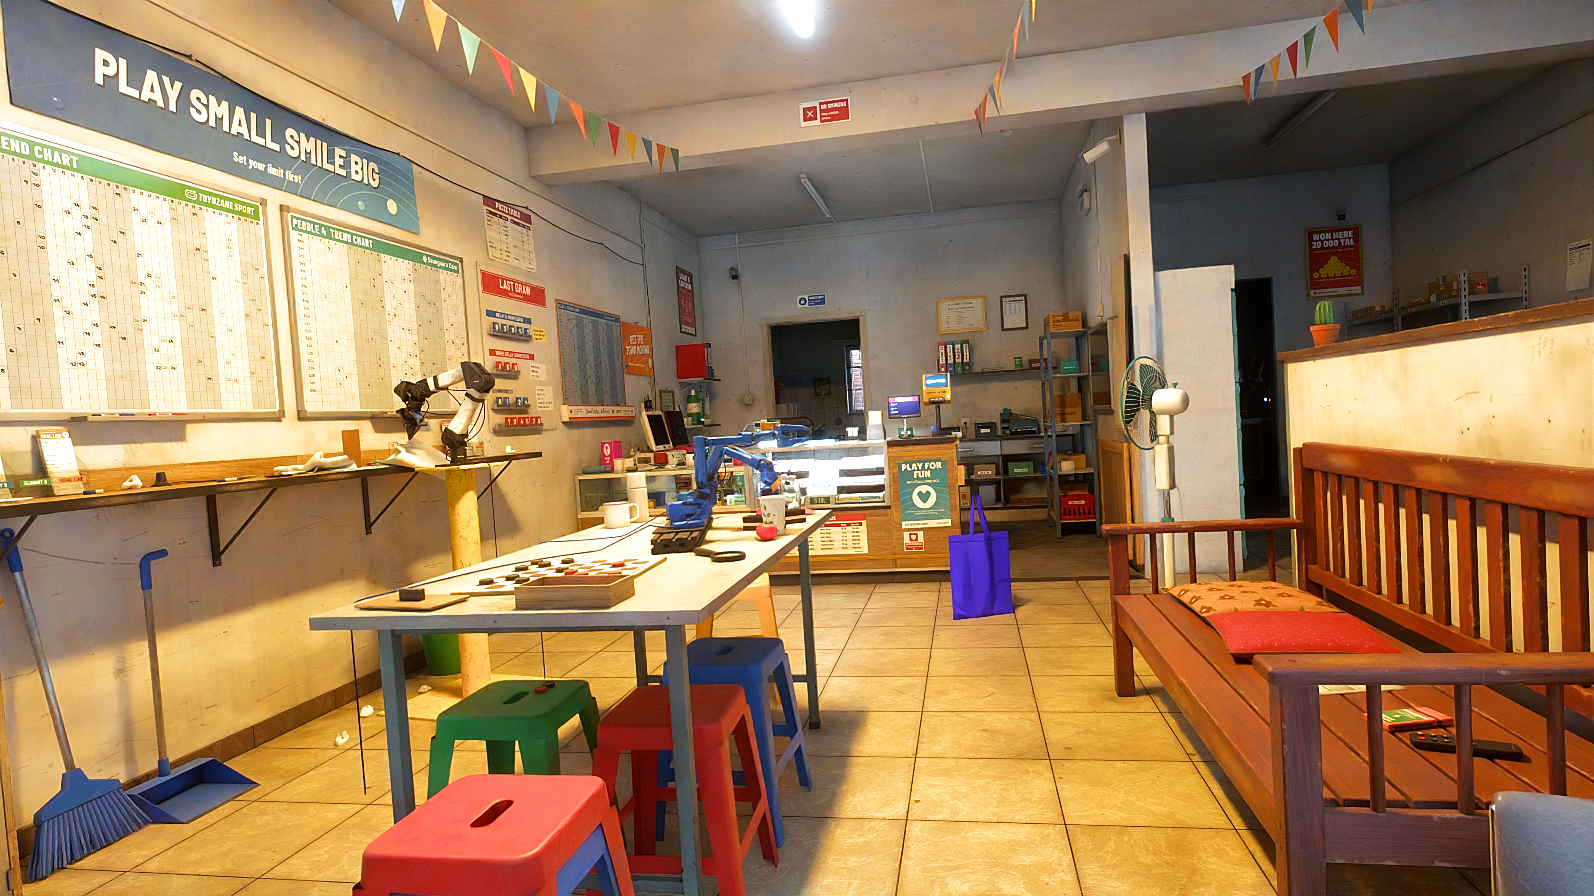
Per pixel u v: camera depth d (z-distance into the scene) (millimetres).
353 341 3639
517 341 4996
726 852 1702
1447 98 5804
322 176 3530
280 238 3298
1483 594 2000
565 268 5680
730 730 1802
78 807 2285
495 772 2163
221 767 2722
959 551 4238
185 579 2821
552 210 5542
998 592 4294
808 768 2409
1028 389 8075
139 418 2614
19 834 2288
